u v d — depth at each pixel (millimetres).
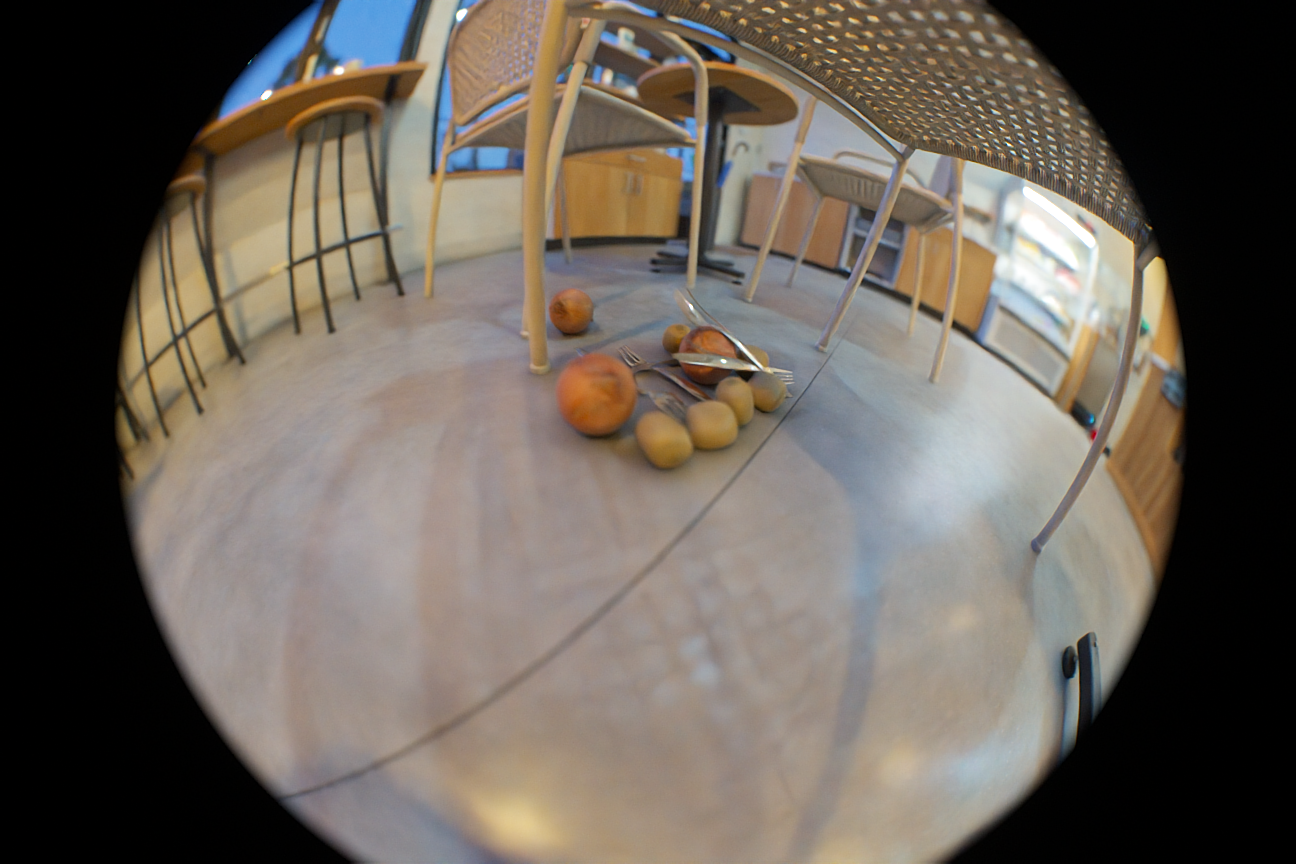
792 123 2182
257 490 142
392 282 930
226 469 130
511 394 338
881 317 1101
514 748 85
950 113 97
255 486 143
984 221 1352
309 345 437
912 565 188
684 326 429
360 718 60
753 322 647
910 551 200
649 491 247
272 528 125
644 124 491
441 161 500
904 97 124
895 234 1886
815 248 2528
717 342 355
